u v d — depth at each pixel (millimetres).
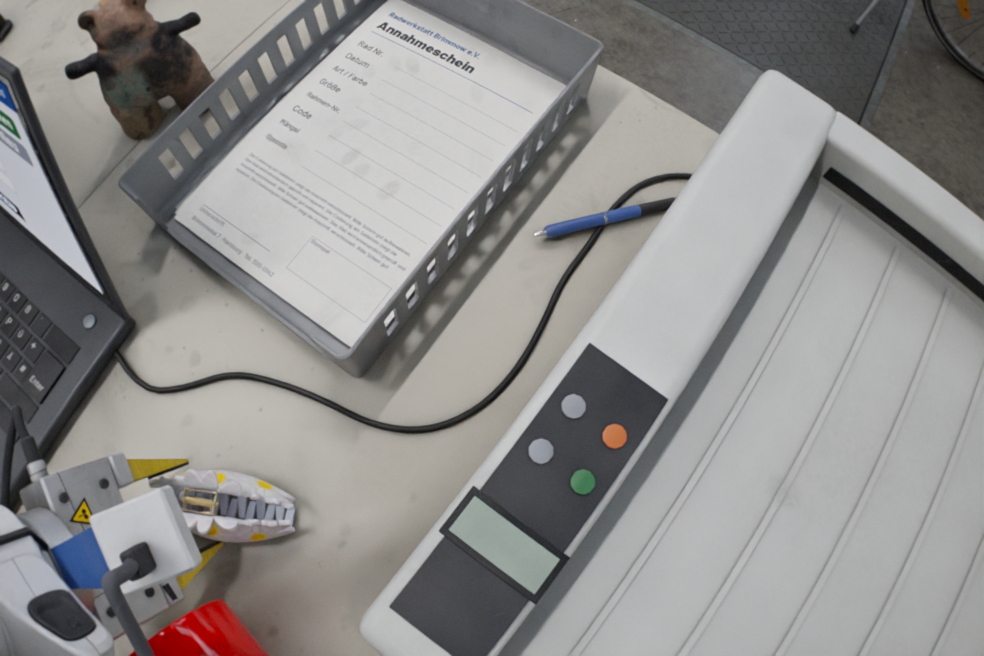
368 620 220
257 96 523
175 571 227
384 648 216
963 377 287
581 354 254
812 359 290
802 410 282
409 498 427
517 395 453
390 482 431
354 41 556
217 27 577
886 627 245
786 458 274
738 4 1617
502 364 460
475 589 223
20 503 416
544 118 460
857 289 304
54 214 369
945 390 285
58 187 329
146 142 528
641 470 273
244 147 515
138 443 436
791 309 298
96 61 445
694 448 276
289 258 479
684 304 262
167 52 462
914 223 297
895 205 298
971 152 1465
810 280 303
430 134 519
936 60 1584
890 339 294
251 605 399
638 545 262
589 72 493
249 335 466
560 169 517
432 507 425
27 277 464
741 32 1576
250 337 465
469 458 437
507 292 479
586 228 490
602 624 250
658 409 246
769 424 280
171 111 540
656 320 259
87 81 557
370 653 391
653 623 250
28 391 427
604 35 1551
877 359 291
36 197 370
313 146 515
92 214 503
